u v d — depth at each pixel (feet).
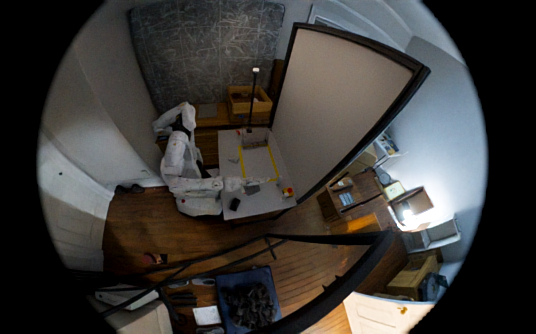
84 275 1.368
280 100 3.683
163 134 2.825
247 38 3.465
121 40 1.936
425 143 4.638
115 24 1.433
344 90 1.562
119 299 1.459
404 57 0.663
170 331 1.996
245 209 2.964
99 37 1.159
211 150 5.350
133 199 4.700
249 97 4.911
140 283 2.846
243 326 2.623
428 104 4.068
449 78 2.436
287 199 3.265
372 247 0.750
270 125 4.599
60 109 1.225
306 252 4.721
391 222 5.857
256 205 3.062
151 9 1.830
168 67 3.530
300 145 2.964
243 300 3.068
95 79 1.536
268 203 3.135
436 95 3.475
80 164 2.769
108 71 1.880
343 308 3.238
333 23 3.849
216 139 5.032
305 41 2.068
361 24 3.553
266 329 0.417
